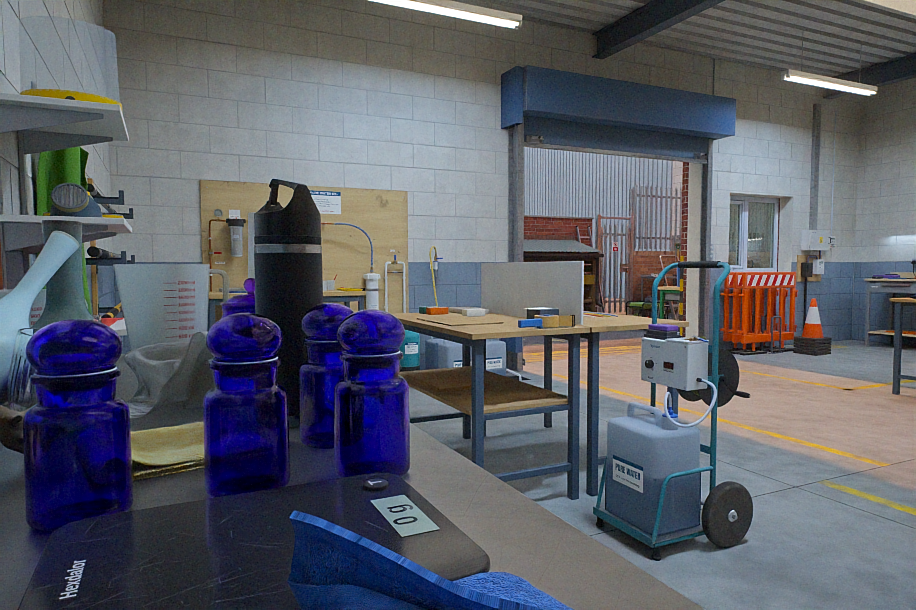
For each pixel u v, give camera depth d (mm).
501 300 3515
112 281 4609
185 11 4875
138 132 4776
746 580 2076
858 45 6999
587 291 12393
